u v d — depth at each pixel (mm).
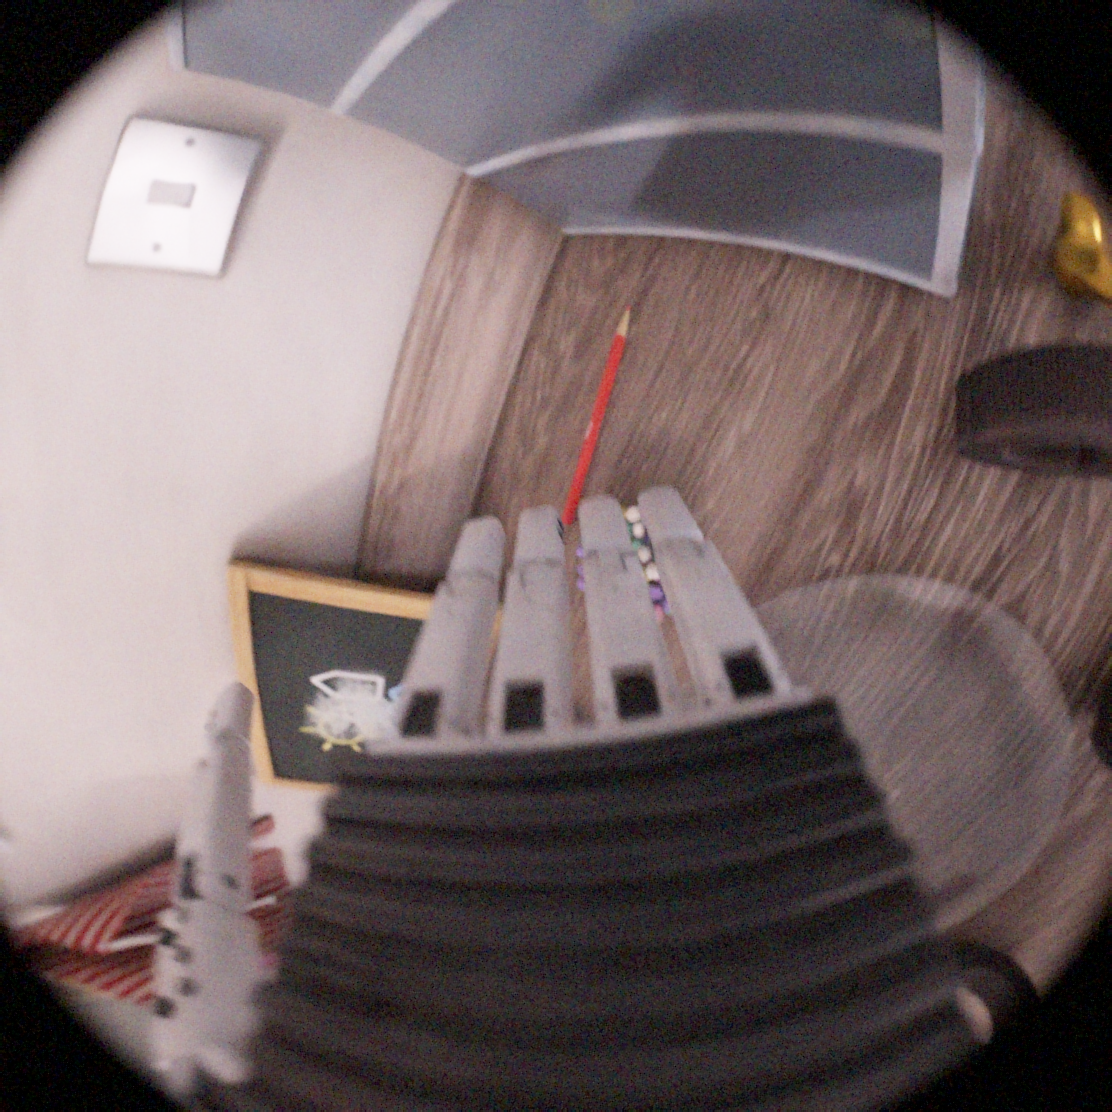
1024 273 75
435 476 313
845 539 158
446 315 245
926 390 124
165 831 278
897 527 140
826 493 163
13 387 87
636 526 207
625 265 225
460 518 354
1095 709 66
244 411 205
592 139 121
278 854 436
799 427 168
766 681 62
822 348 155
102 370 128
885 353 134
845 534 158
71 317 100
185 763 275
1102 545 69
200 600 237
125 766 224
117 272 108
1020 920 64
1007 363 62
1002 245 79
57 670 158
